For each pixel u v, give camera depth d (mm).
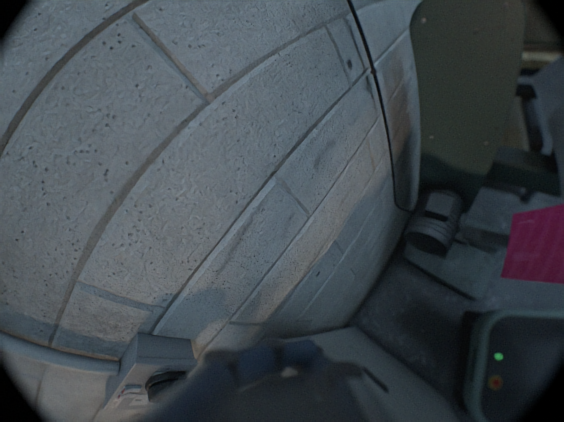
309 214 265
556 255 84
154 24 79
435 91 240
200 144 138
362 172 334
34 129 53
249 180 181
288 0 130
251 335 277
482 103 185
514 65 103
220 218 173
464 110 221
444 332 535
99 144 88
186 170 138
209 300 194
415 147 588
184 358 154
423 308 664
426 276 746
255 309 258
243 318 247
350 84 235
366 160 331
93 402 100
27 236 61
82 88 68
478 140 237
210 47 112
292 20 143
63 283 84
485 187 740
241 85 141
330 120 229
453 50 161
